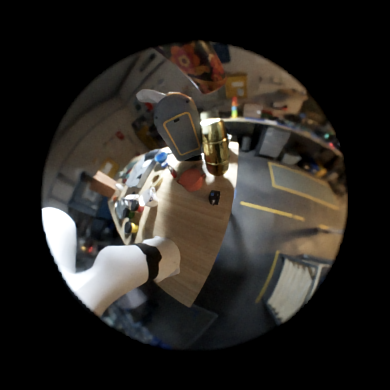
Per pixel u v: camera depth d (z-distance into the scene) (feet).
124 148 5.733
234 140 5.361
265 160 3.681
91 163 3.127
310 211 1.487
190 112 0.474
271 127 1.928
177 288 0.561
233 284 1.856
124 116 3.985
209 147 0.583
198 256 0.701
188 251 0.756
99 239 3.454
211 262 0.634
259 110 1.749
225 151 0.606
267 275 1.494
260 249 2.165
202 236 0.788
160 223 1.024
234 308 1.164
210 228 0.799
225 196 0.895
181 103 0.388
